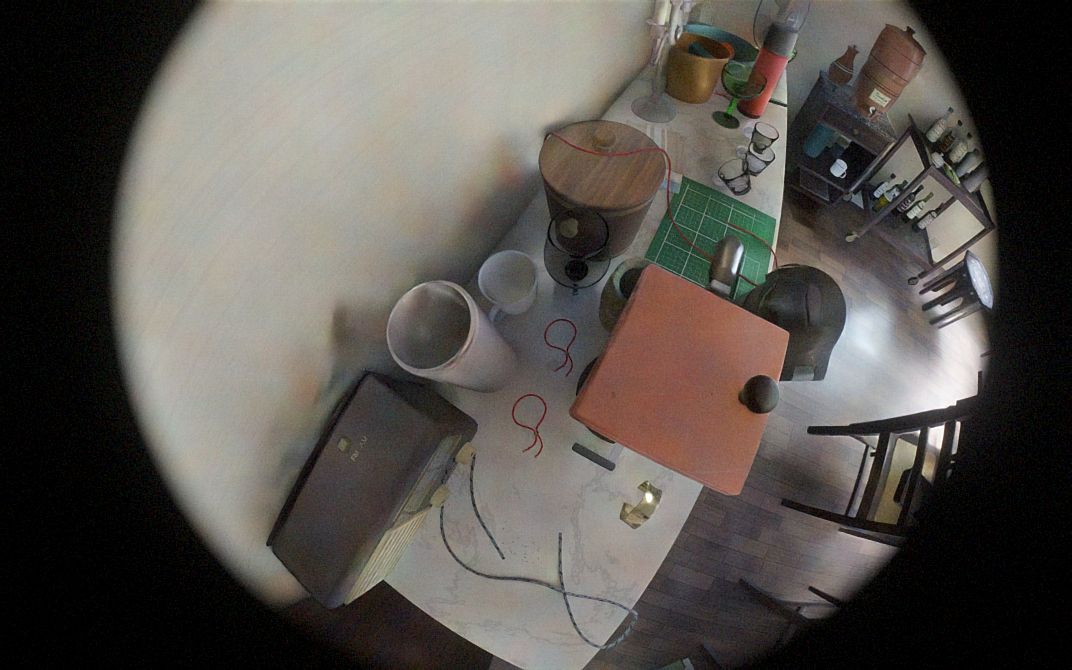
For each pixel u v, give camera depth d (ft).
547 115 1.642
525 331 1.464
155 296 0.351
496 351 0.998
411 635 1.279
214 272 0.495
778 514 2.854
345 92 0.634
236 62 0.355
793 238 4.896
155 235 0.327
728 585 2.468
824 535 2.527
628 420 0.498
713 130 2.142
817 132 4.230
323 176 0.697
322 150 0.659
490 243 1.766
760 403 0.427
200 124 0.347
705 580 2.563
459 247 1.493
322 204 0.732
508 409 1.292
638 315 0.590
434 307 0.980
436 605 0.847
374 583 0.710
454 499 1.103
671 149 1.955
